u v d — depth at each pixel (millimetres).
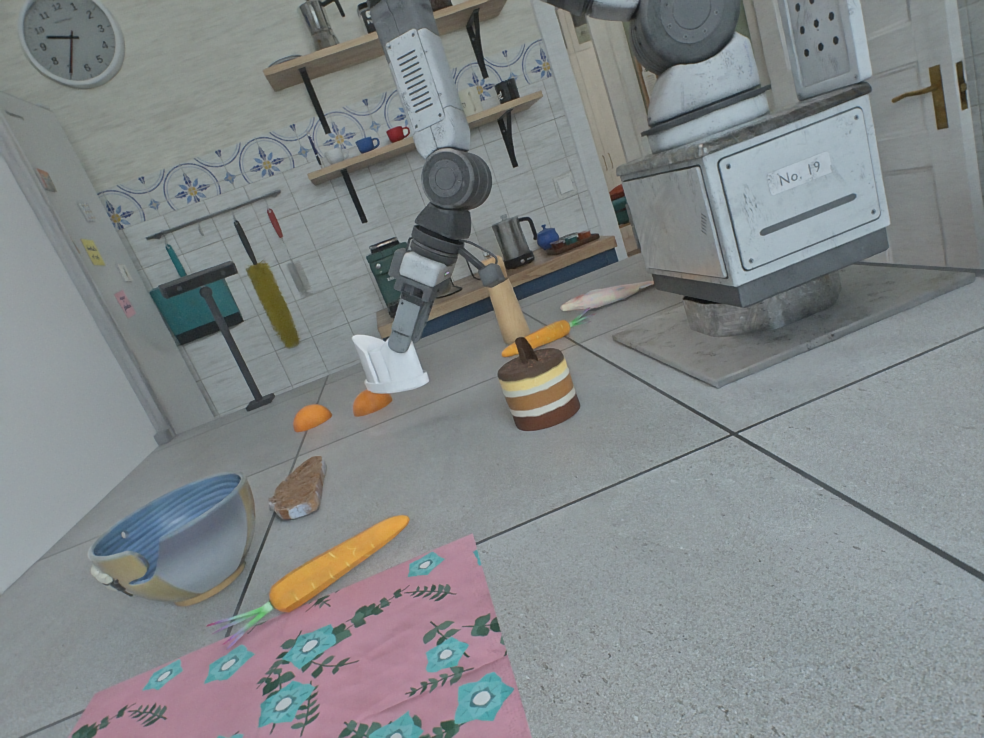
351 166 2200
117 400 1405
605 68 4110
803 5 719
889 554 382
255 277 2301
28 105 1769
